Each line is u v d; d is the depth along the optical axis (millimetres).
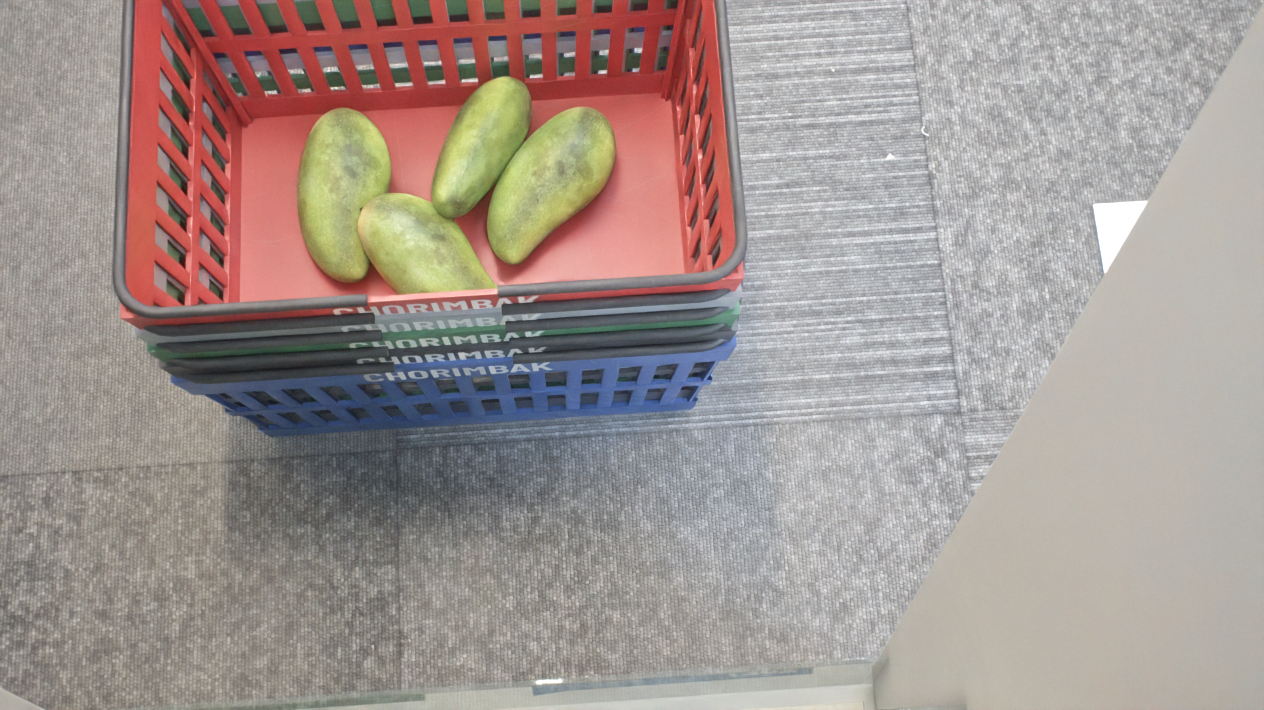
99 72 1695
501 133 1444
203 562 1533
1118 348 619
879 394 1583
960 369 1591
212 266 1412
